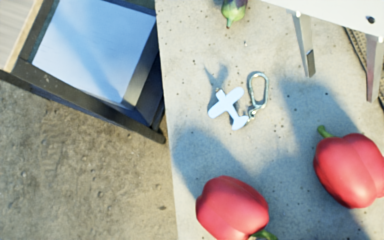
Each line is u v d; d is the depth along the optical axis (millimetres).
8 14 695
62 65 1316
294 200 573
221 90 602
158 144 1471
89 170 1507
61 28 1341
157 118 1346
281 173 583
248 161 595
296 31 437
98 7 1328
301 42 443
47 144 1559
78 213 1487
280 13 625
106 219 1461
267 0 412
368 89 422
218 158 604
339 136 576
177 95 636
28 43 709
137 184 1462
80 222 1480
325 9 368
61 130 1560
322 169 517
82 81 1292
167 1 668
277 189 580
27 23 690
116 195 1470
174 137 625
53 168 1537
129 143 1496
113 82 1270
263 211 515
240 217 511
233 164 598
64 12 1350
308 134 585
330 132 579
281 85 605
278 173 584
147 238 1420
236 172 595
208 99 623
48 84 790
